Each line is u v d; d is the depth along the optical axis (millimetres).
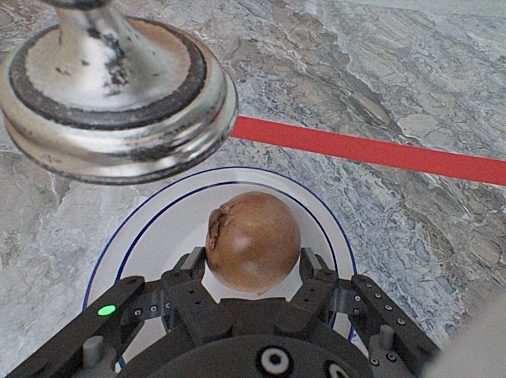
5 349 192
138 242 191
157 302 128
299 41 412
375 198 270
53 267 219
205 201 222
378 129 322
